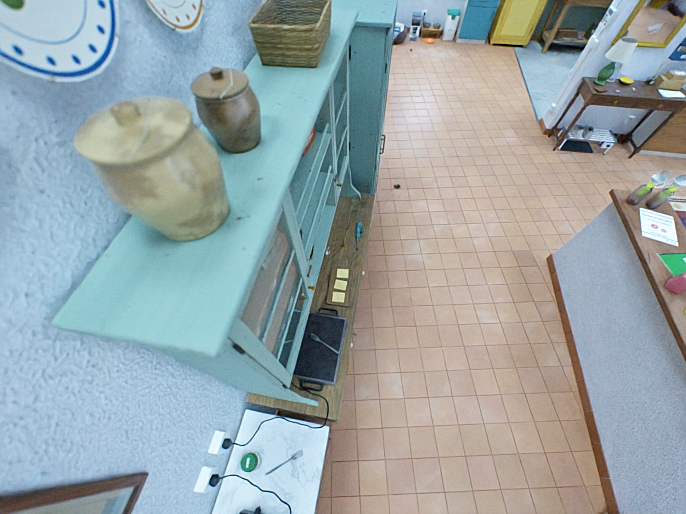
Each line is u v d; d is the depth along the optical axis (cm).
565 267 273.5
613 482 193.8
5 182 44.3
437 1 577.0
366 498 198.7
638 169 379.9
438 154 400.4
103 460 69.5
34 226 48.8
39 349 52.2
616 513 187.5
